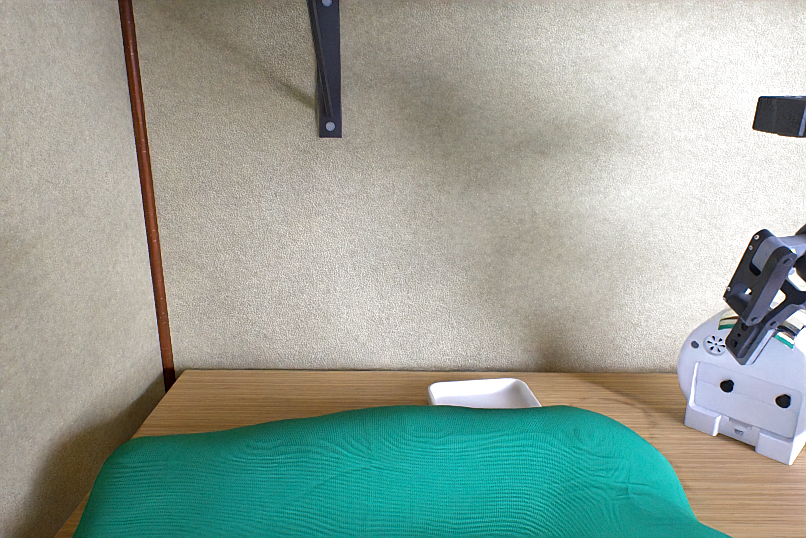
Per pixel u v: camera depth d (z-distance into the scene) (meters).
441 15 0.490
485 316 0.568
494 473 0.334
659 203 0.536
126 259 0.499
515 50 0.498
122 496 0.336
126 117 0.497
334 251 0.550
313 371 0.547
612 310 0.566
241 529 0.323
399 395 0.505
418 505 0.326
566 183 0.531
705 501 0.377
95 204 0.448
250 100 0.510
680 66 0.501
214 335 0.575
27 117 0.366
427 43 0.497
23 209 0.363
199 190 0.533
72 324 0.418
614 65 0.501
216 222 0.542
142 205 0.529
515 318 0.569
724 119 0.514
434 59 0.500
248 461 0.345
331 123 0.510
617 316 0.568
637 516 0.304
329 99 0.489
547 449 0.341
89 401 0.442
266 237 0.546
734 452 0.429
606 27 0.493
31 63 0.370
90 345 0.442
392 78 0.505
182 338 0.576
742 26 0.492
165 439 0.374
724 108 0.511
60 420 0.404
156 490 0.339
